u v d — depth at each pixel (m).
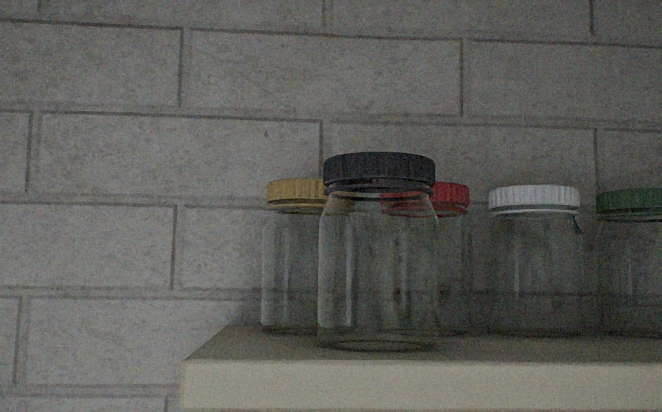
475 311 0.522
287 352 0.320
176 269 0.508
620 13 0.558
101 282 0.503
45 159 0.509
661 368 0.304
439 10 0.546
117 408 0.494
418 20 0.544
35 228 0.503
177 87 0.523
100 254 0.505
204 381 0.288
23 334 0.494
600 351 0.349
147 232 0.509
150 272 0.506
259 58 0.530
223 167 0.519
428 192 0.355
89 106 0.516
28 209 0.504
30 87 0.514
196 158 0.518
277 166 0.522
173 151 0.517
